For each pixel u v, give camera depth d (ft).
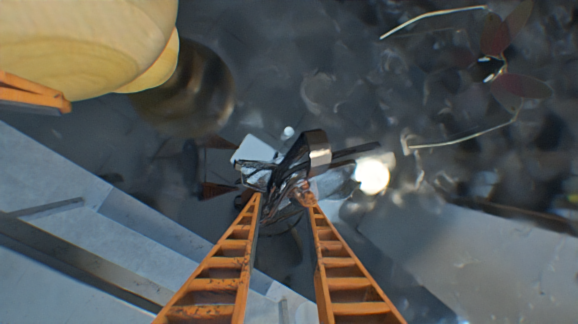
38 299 0.772
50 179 3.369
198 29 0.639
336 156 0.218
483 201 0.786
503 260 0.795
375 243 0.716
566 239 0.842
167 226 2.870
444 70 0.769
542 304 0.819
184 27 0.633
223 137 0.645
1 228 0.824
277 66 0.675
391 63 0.737
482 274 0.779
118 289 0.848
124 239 3.517
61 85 0.289
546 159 0.834
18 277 0.764
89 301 0.797
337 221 0.697
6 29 0.219
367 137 0.718
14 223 0.871
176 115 0.625
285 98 0.677
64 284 0.785
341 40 0.710
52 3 0.226
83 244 3.424
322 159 0.172
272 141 0.668
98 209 2.746
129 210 2.801
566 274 0.839
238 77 0.655
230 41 0.653
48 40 0.241
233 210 0.646
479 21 0.797
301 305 3.927
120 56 0.305
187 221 0.625
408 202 0.738
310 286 0.679
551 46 0.848
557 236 0.836
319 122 0.693
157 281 3.584
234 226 0.353
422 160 0.749
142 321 0.824
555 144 0.842
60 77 0.278
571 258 0.845
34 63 0.250
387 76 0.734
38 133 0.571
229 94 0.650
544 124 0.836
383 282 0.718
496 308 0.786
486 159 0.791
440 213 0.757
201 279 0.266
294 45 0.684
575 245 0.849
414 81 0.750
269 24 0.673
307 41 0.691
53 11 0.230
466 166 0.777
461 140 0.702
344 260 0.311
